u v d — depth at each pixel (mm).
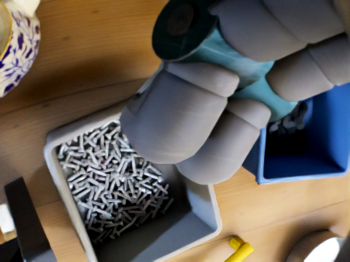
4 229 315
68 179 380
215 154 71
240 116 69
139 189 415
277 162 453
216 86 53
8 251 287
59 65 325
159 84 53
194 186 408
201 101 54
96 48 332
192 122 56
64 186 316
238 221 509
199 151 71
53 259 242
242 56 52
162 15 52
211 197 385
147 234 426
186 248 400
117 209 424
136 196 416
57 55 318
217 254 518
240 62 53
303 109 460
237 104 67
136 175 403
